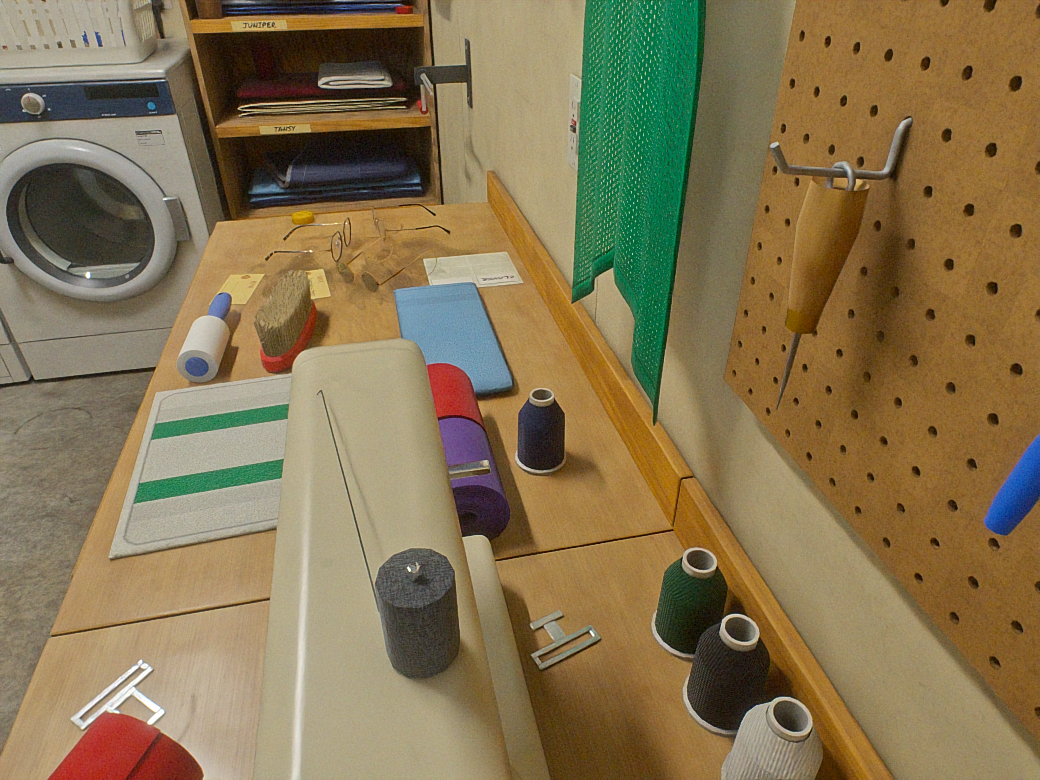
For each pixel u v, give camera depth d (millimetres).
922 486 345
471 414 757
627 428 804
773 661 533
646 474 760
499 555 679
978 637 322
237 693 557
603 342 888
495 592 567
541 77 1050
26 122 1971
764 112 485
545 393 762
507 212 1350
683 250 640
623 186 588
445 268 1253
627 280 625
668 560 672
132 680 567
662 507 725
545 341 1031
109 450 2097
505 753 247
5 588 1657
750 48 492
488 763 230
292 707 244
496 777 228
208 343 937
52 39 1960
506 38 1251
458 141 2042
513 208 1317
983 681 356
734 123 525
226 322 1085
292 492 340
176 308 2358
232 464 789
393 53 2822
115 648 592
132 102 1995
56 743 523
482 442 721
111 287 2229
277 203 2610
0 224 2051
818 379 419
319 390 410
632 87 543
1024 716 303
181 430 843
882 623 428
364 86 2461
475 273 1234
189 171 2133
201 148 2297
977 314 301
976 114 289
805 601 511
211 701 551
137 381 2418
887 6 329
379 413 390
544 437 750
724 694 503
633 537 703
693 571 546
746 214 525
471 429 729
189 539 692
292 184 2561
